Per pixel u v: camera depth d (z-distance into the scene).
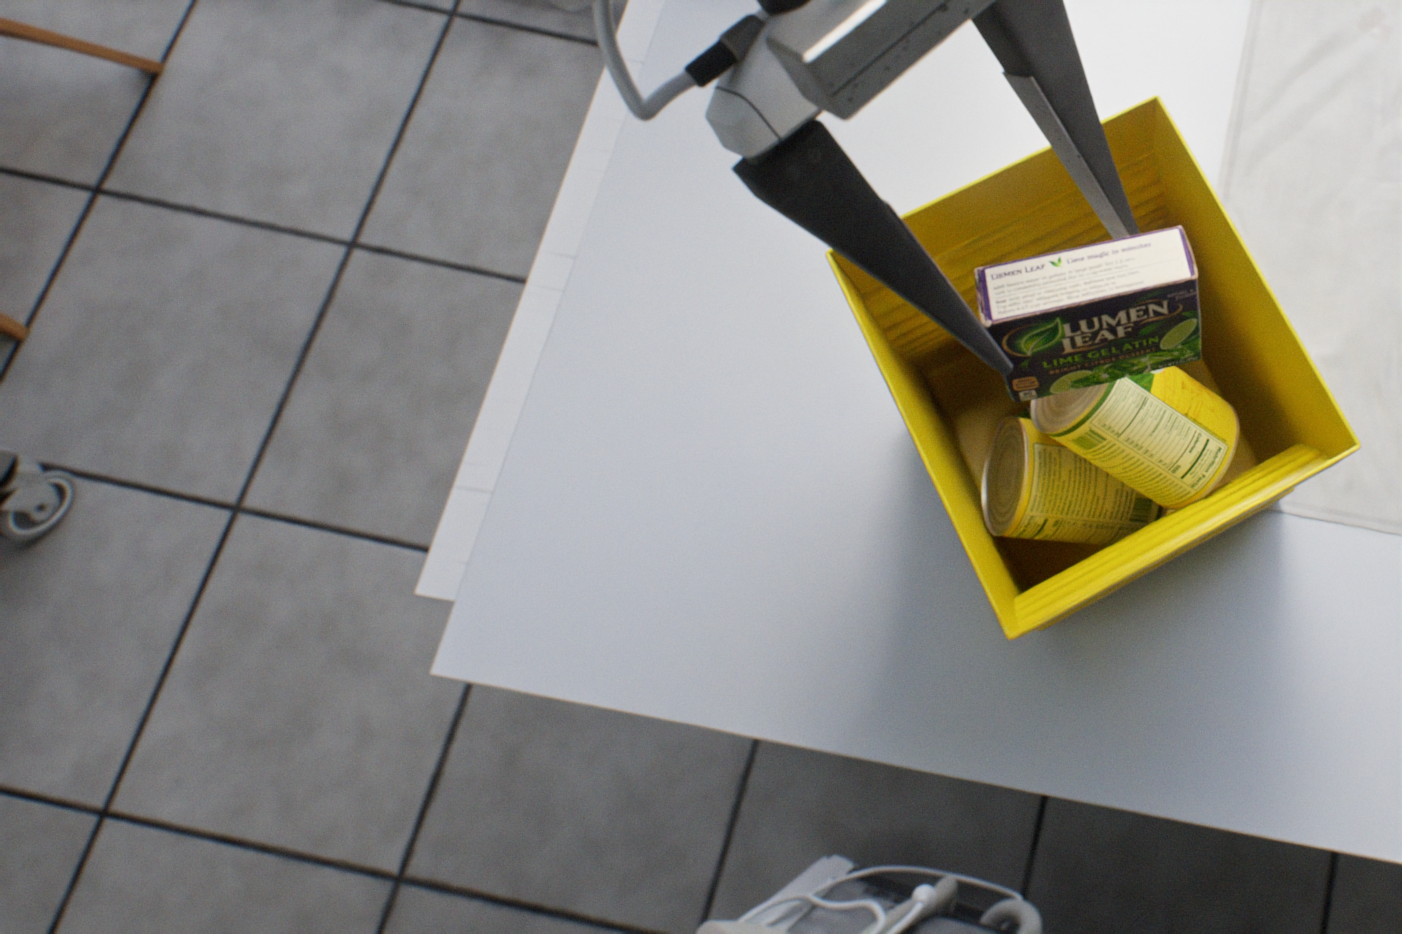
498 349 1.744
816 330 0.911
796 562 0.860
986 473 0.789
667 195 0.937
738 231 0.931
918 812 1.587
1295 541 0.880
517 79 1.871
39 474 1.573
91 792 1.550
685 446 0.881
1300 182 0.964
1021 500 0.723
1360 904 1.579
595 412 0.885
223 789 1.558
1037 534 0.745
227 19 1.878
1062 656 0.849
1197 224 0.705
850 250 0.414
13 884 1.515
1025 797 1.599
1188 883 1.577
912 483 0.880
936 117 0.967
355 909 1.524
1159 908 1.566
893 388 0.601
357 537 1.658
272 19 1.882
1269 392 0.738
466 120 1.847
